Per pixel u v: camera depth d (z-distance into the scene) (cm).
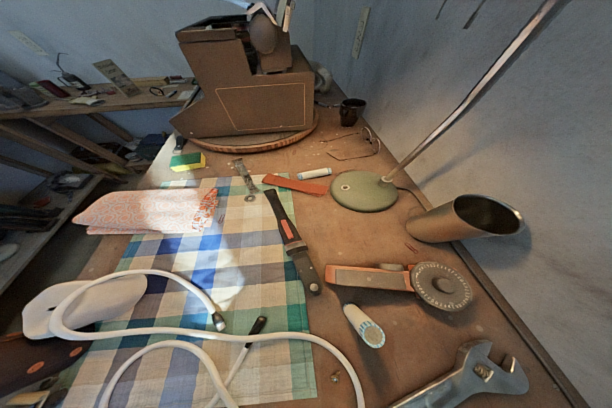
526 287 19.5
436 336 19.6
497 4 18.3
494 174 20.9
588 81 13.6
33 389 18.1
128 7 83.6
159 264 25.9
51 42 93.1
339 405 16.6
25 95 87.7
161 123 149.5
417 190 33.4
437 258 25.1
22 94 86.8
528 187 18.1
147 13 86.1
